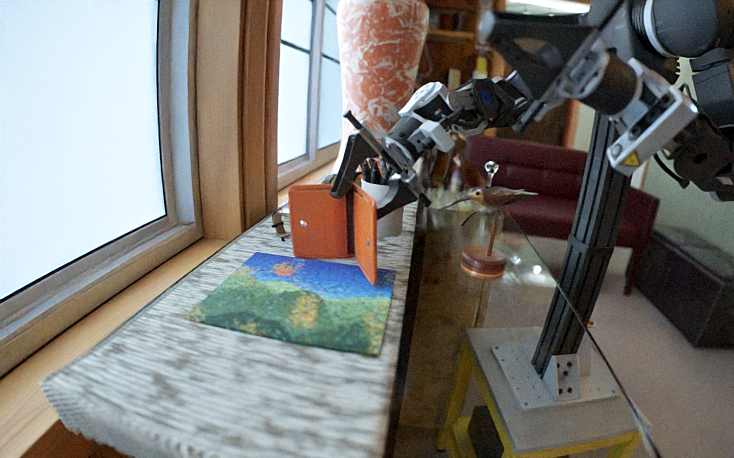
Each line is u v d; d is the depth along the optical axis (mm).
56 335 338
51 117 341
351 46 914
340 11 904
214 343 312
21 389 251
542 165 2282
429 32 2523
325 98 1430
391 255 539
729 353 1394
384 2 833
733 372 1251
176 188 622
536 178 2300
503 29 246
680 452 899
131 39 446
